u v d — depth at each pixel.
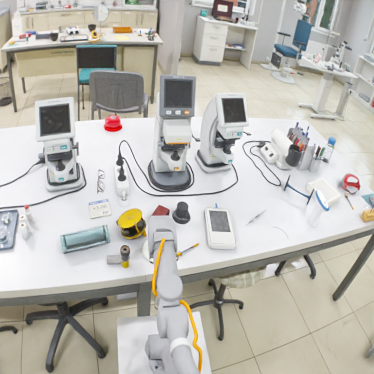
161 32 4.576
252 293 1.866
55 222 1.037
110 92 2.225
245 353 1.553
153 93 3.597
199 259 1.033
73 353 1.382
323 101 4.341
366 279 2.072
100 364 1.374
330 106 4.974
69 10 3.973
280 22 5.397
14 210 1.023
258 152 1.646
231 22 4.967
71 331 1.470
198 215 1.196
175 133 1.137
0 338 1.318
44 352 1.342
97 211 1.111
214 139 1.343
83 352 1.400
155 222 0.829
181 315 0.622
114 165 1.289
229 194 1.326
